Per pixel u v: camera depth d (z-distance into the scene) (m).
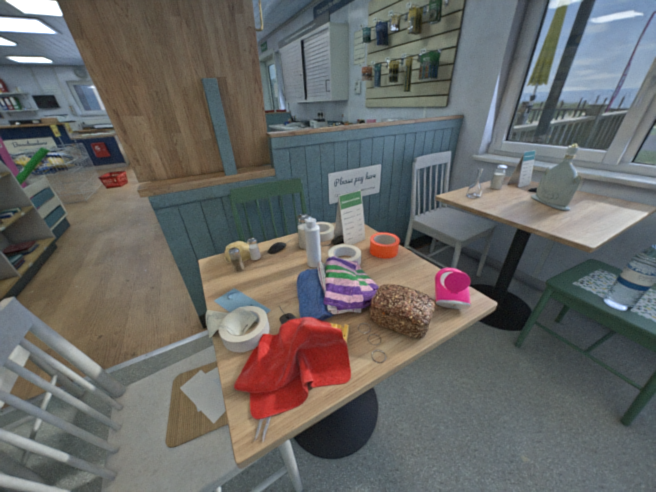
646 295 1.067
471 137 1.904
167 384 0.809
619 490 0.878
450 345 1.416
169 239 1.273
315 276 0.749
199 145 1.250
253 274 0.832
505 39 1.558
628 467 0.931
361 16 2.526
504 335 1.460
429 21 1.803
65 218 3.091
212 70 1.116
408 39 2.117
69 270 2.250
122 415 0.732
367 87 2.701
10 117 6.506
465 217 1.823
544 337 1.437
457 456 0.979
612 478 0.906
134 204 3.758
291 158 1.402
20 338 0.548
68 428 0.559
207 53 1.077
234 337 0.564
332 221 1.734
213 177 1.265
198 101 1.152
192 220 1.288
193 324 1.630
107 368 1.376
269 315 0.668
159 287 1.983
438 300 0.651
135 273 2.167
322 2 2.992
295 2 3.163
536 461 0.956
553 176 1.205
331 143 1.481
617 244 1.375
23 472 0.824
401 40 2.179
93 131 7.362
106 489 0.590
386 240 0.945
